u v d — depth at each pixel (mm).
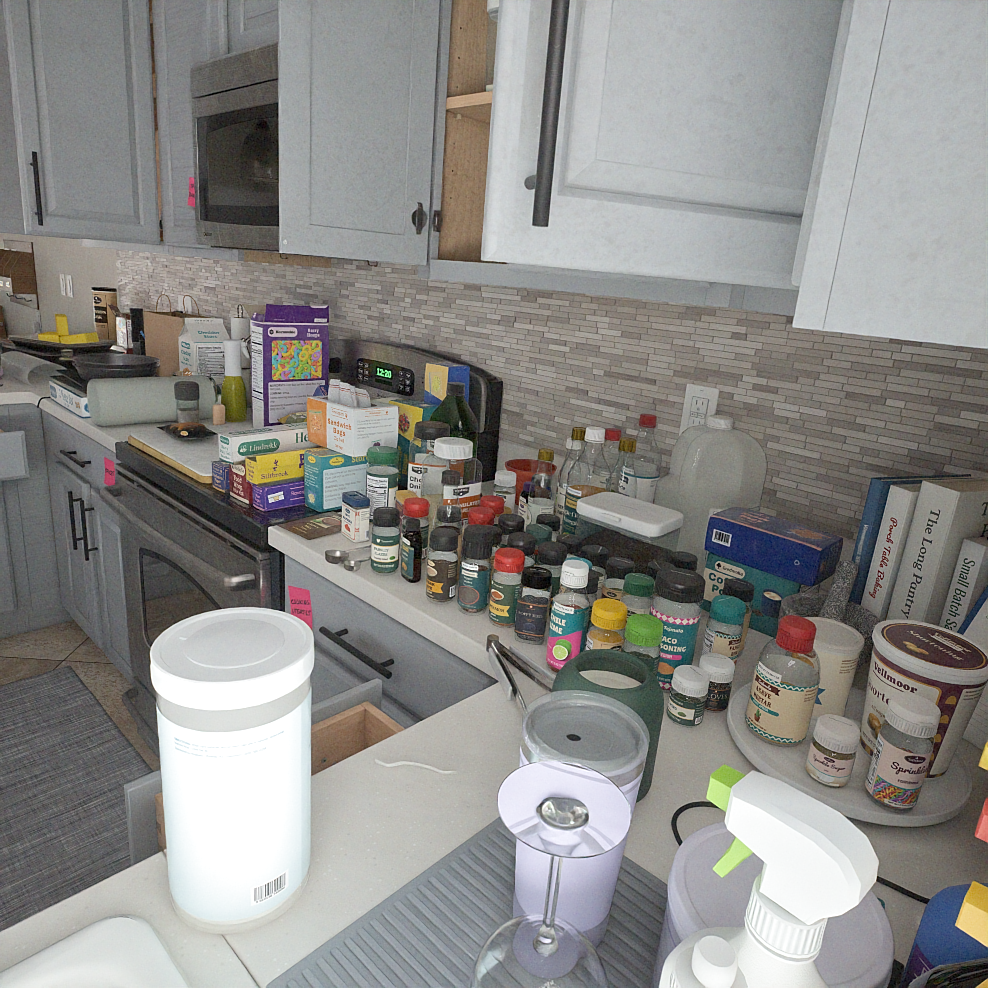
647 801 705
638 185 545
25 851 1680
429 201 1372
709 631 926
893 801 682
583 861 490
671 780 739
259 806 507
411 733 778
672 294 1066
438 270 1405
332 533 1335
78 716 2178
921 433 1131
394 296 1971
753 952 334
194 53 1893
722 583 1112
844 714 848
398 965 510
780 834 316
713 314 1340
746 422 1326
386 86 1267
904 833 690
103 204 2091
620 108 518
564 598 930
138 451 1756
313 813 653
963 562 922
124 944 503
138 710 2033
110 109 2041
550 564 1040
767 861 322
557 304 1587
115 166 2088
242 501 1467
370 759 732
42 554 2528
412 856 615
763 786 334
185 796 497
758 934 328
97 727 2136
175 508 1603
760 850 324
